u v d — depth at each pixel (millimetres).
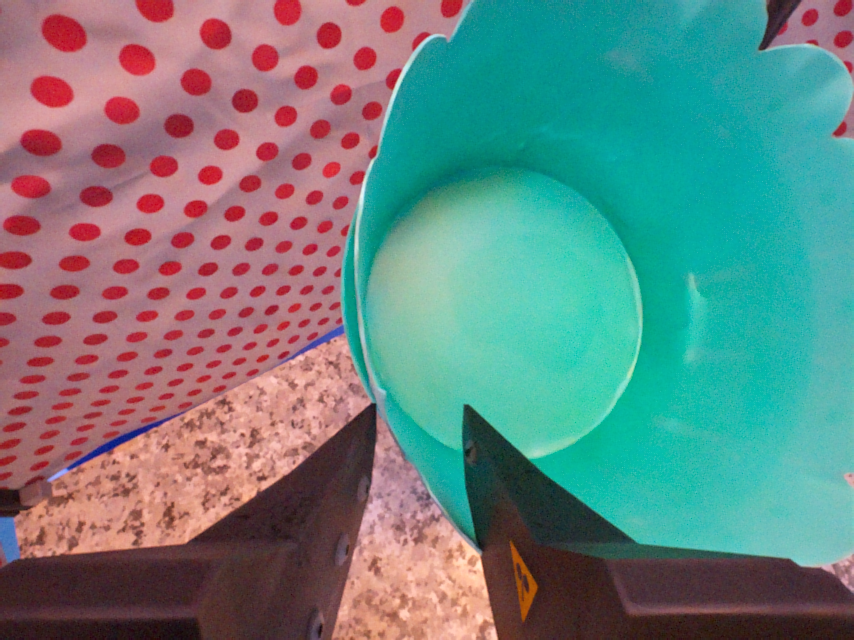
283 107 276
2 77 189
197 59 228
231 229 330
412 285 227
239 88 251
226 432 498
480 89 171
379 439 499
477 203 240
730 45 154
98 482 472
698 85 171
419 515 466
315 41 255
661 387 230
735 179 189
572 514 75
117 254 289
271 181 317
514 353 237
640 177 222
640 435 218
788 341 178
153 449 488
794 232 176
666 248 235
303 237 384
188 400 490
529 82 180
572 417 243
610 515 171
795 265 177
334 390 521
